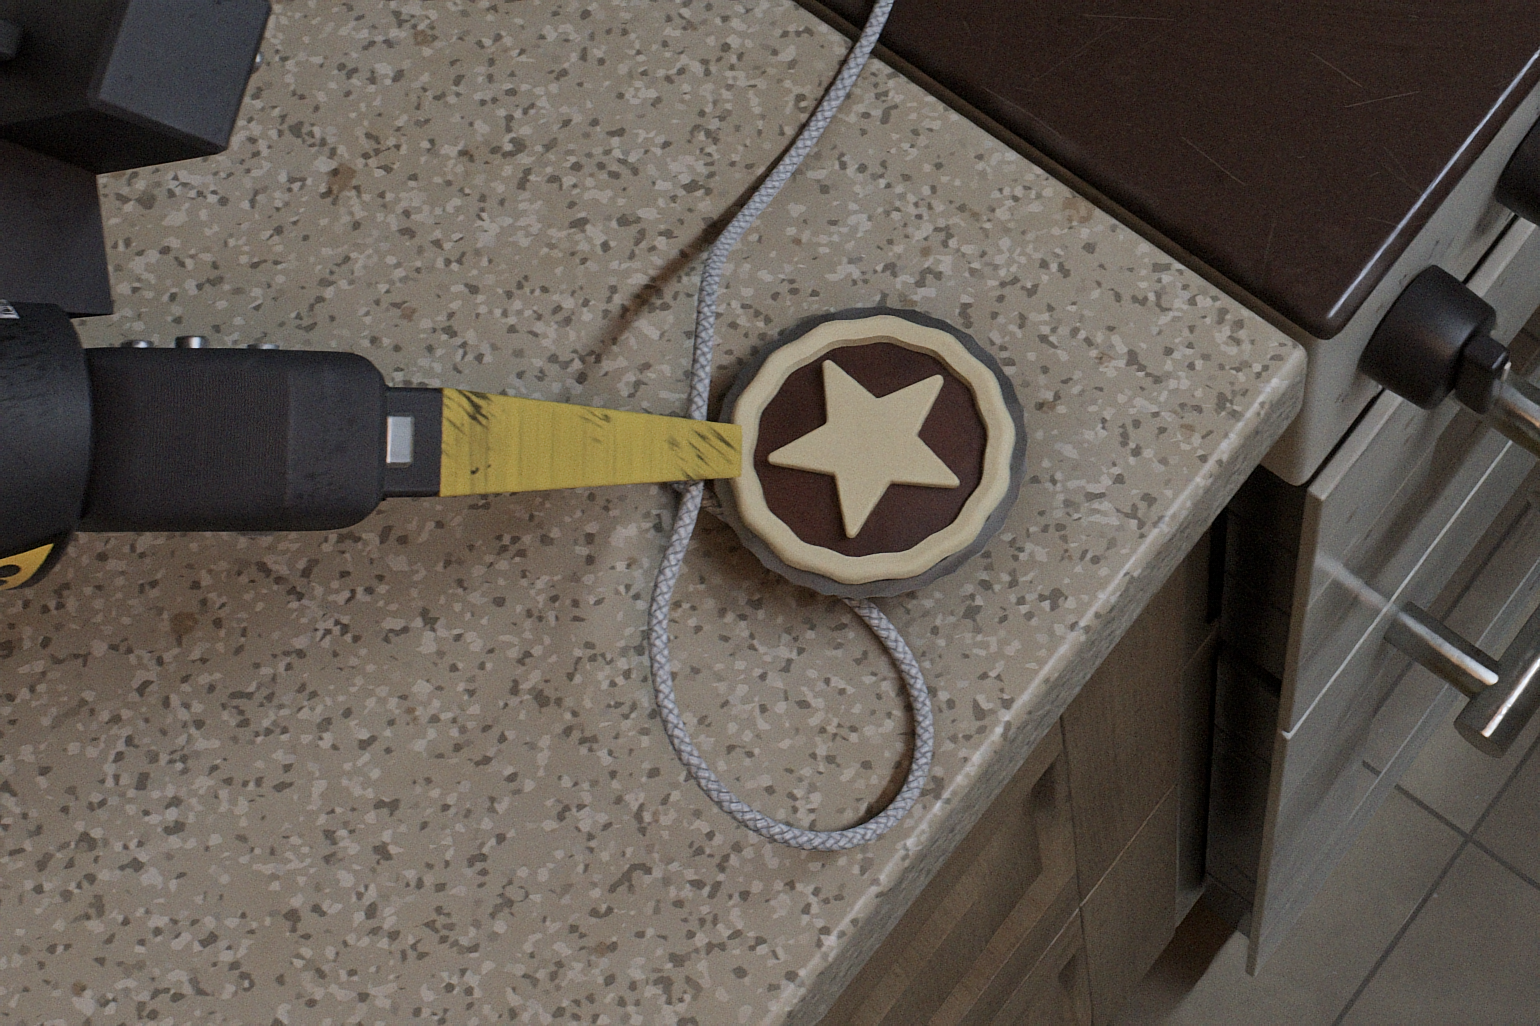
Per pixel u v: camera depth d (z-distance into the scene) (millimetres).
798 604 719
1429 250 829
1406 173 780
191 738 699
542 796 698
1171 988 1587
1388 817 1629
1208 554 1028
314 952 681
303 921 684
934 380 719
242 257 746
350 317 741
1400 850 1622
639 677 710
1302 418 825
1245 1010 1584
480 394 609
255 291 743
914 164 766
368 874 689
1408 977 1596
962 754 707
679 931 688
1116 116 781
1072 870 1108
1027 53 787
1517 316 989
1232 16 795
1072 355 748
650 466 658
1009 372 745
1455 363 827
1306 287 765
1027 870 1071
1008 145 798
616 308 746
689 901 690
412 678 707
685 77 772
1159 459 739
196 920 682
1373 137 783
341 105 764
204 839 690
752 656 714
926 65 787
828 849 674
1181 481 737
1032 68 785
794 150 759
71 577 712
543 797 698
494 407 613
